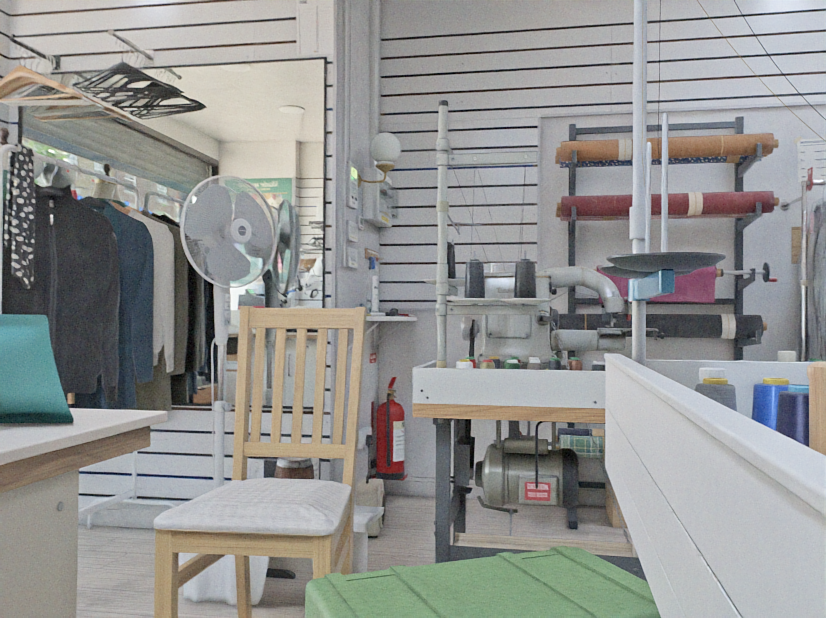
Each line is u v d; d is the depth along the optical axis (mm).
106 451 772
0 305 2466
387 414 3728
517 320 2218
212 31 3279
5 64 3439
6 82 3212
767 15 3626
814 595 230
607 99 3760
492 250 3857
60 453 700
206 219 2788
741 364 1056
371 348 3818
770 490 276
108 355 2835
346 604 1350
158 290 3125
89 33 3389
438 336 1992
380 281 3981
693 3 3690
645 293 914
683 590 455
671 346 3704
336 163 3173
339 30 3222
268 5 3232
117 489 3335
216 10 3277
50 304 2682
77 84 3111
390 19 3974
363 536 2462
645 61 1048
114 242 2884
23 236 2549
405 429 3948
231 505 1780
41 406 742
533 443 2031
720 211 3315
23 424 754
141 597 2495
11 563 661
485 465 2107
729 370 1059
